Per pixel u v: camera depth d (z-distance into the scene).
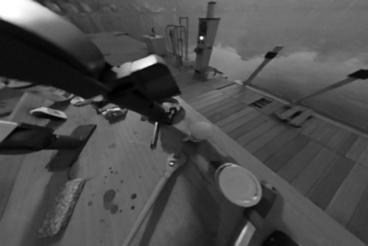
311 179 0.776
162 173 0.214
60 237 0.155
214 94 1.593
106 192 0.193
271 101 1.501
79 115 0.343
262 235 0.153
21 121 0.291
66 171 0.220
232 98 1.512
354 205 0.669
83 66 0.062
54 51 0.051
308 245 0.145
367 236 0.577
